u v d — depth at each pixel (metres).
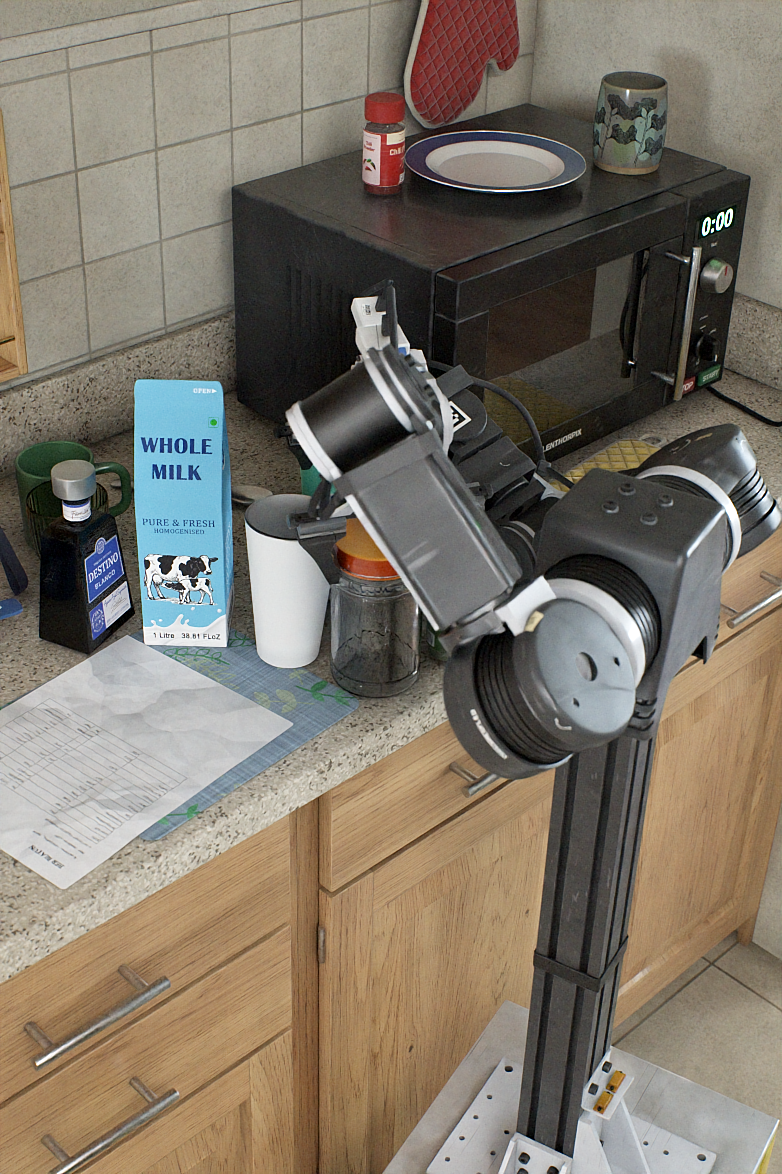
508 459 1.511
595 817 1.301
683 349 1.884
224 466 1.509
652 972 2.239
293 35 1.877
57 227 1.760
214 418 1.469
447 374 1.526
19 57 1.637
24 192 1.712
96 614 1.546
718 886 2.277
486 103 2.156
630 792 1.295
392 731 1.489
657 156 1.891
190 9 1.758
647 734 1.182
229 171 1.896
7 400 1.794
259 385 1.932
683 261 1.836
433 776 1.627
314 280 1.783
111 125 1.753
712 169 1.918
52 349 1.825
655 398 1.965
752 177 2.002
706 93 2.005
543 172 1.878
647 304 1.869
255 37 1.840
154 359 1.920
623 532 1.146
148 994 1.374
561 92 2.172
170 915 1.420
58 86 1.686
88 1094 1.446
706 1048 2.340
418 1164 1.605
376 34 1.967
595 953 1.375
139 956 1.414
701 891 2.241
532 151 1.920
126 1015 1.436
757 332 2.061
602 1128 1.565
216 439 1.471
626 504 1.177
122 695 1.504
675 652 1.177
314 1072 1.748
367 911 1.646
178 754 1.434
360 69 1.973
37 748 1.436
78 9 1.673
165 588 1.534
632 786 1.291
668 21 2.006
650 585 1.141
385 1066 1.821
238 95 1.858
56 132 1.708
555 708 1.037
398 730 1.495
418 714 1.507
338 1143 1.811
